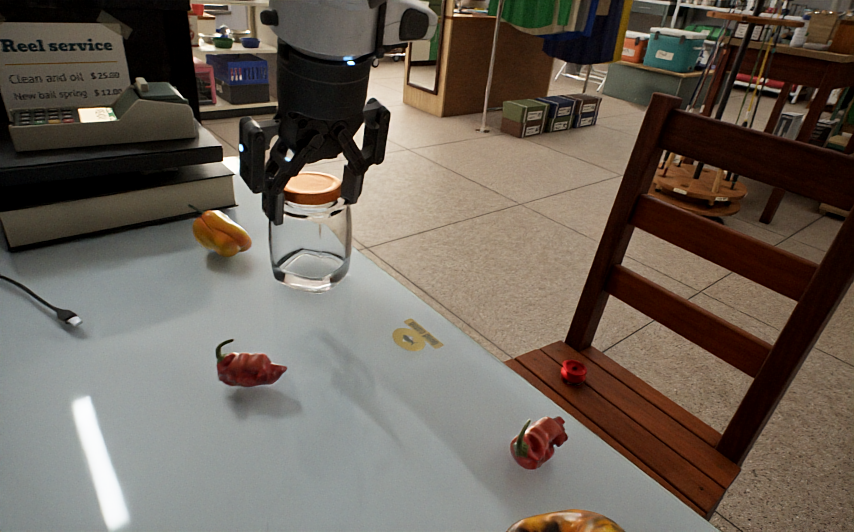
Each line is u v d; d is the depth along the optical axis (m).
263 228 0.653
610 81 5.619
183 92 0.778
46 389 0.395
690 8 7.329
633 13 7.961
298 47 0.384
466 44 4.076
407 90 4.481
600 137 4.143
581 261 2.292
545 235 2.489
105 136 0.598
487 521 0.333
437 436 0.389
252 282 0.546
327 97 0.400
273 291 0.535
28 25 0.641
